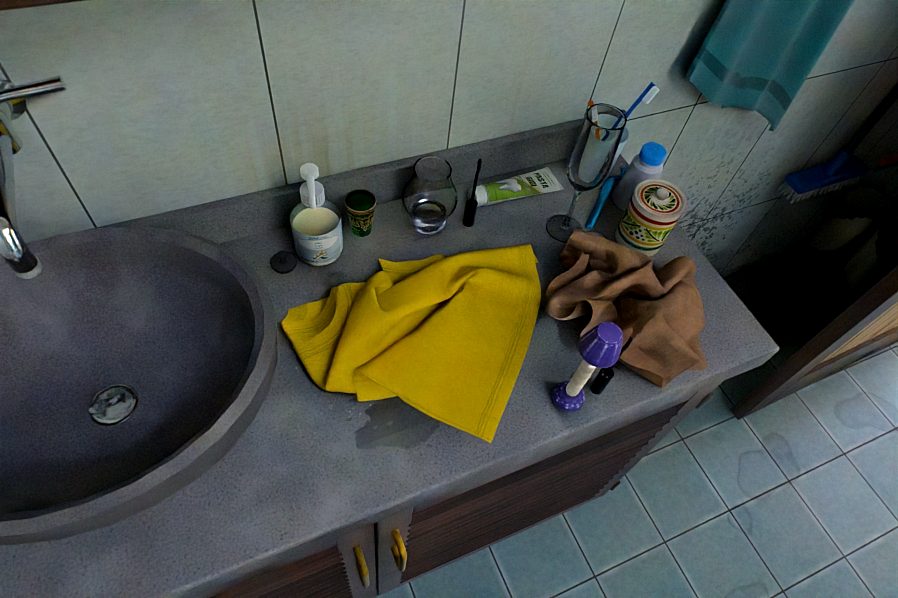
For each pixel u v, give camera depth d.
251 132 0.752
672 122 1.101
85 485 0.620
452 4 0.722
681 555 1.413
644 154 0.894
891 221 1.630
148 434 0.668
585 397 0.773
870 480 1.565
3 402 0.661
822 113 1.299
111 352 0.720
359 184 0.876
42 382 0.686
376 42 0.722
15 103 0.601
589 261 0.852
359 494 0.677
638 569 1.387
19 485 0.610
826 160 1.496
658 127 1.095
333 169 0.857
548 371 0.790
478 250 0.896
